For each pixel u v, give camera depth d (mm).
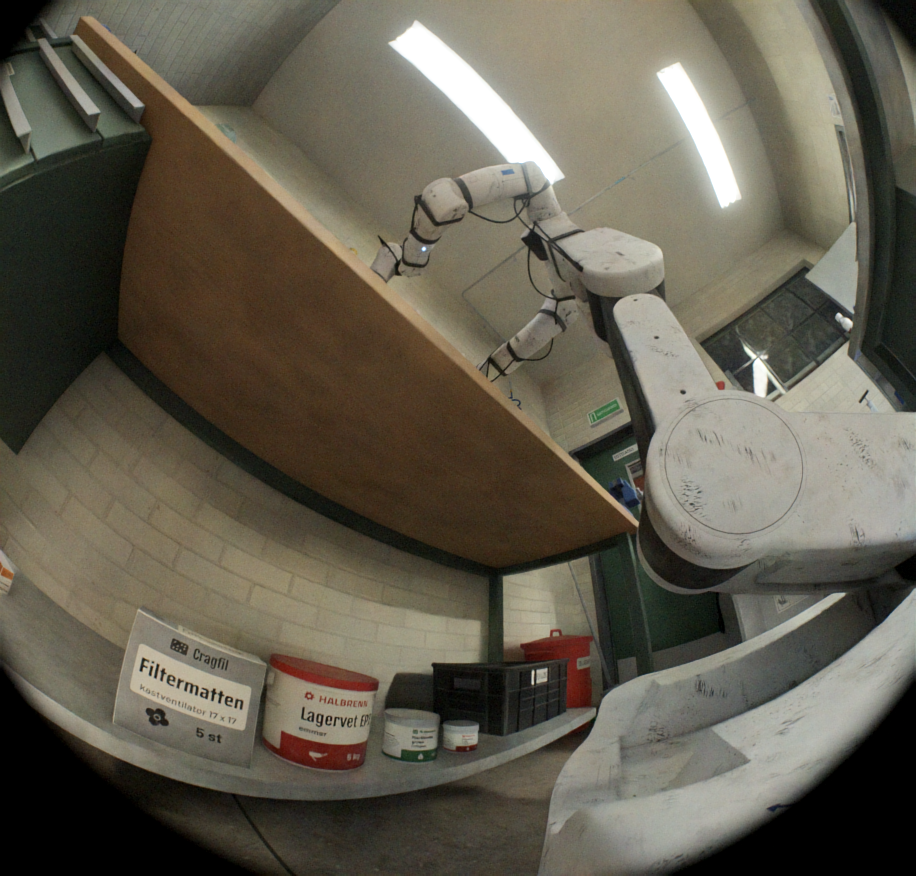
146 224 337
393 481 760
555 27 1323
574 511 847
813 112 698
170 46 514
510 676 530
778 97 927
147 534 418
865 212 200
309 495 819
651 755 87
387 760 228
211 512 600
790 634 116
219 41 775
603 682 1110
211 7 484
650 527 216
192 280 416
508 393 2659
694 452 196
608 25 1229
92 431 396
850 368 1010
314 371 535
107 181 207
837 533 80
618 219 2290
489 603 1135
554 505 817
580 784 64
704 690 134
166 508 498
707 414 212
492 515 864
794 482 129
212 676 164
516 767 365
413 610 897
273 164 1597
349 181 2203
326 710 235
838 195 955
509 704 468
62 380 300
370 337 484
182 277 411
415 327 469
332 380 547
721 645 881
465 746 304
